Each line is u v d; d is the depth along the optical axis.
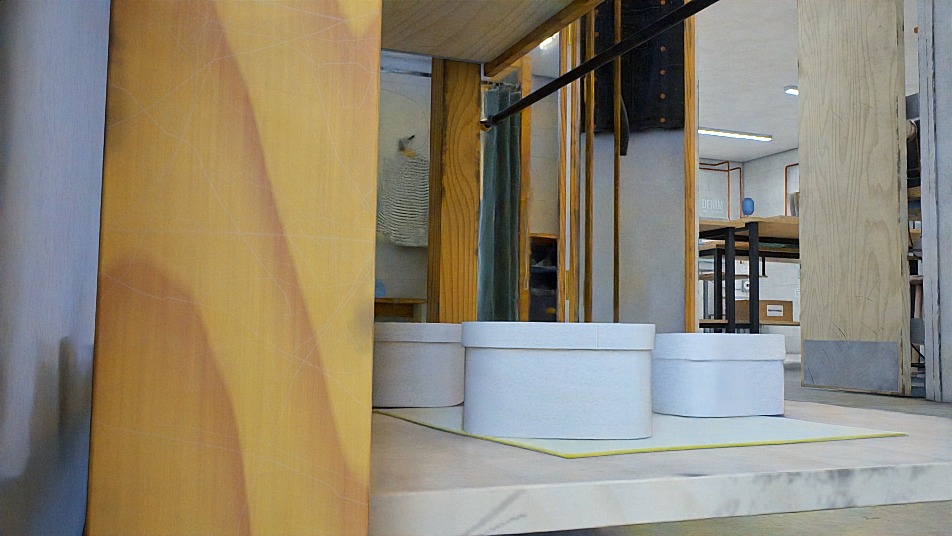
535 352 0.460
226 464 0.221
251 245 0.227
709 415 0.585
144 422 0.215
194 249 0.221
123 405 0.213
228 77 0.227
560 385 0.458
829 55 3.510
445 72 1.510
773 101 8.325
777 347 0.616
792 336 10.316
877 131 3.264
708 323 5.166
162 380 0.217
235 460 0.222
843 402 2.863
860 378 3.290
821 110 3.538
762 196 10.916
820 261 3.509
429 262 1.538
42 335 0.422
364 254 0.238
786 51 6.851
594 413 0.457
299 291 0.230
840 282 3.404
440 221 1.492
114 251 0.214
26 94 0.326
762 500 0.366
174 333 0.218
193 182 0.222
